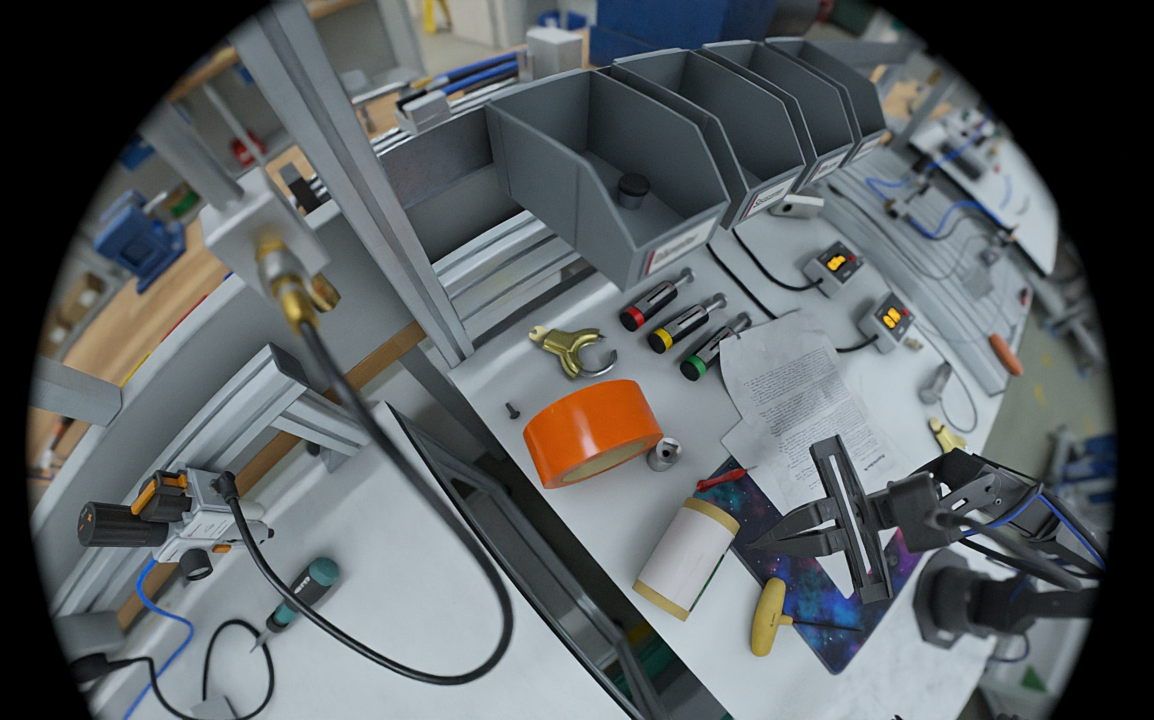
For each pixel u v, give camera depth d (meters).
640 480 0.386
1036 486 0.152
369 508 0.378
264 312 0.233
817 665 0.330
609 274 0.218
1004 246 0.414
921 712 0.416
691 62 0.209
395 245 0.238
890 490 0.166
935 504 0.142
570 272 1.051
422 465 0.390
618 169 0.248
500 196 0.311
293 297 0.127
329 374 0.122
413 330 0.392
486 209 0.314
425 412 1.072
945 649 0.435
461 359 0.437
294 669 0.328
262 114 1.521
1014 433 1.293
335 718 0.315
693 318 0.403
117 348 0.395
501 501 1.027
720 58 0.204
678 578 0.298
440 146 0.182
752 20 0.347
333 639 0.339
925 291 0.430
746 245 0.475
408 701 0.325
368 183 0.174
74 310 1.203
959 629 0.399
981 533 0.102
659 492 0.383
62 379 0.129
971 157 0.490
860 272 0.471
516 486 1.238
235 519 0.213
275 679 0.323
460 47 2.288
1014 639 0.856
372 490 0.383
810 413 0.403
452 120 0.171
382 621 0.347
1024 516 0.170
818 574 0.356
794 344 0.426
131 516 0.163
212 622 0.336
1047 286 1.372
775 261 0.468
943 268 0.449
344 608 0.349
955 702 0.414
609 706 0.327
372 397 1.087
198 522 0.200
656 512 0.377
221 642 0.330
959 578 0.421
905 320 0.407
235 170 1.544
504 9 1.840
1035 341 1.472
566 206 0.197
